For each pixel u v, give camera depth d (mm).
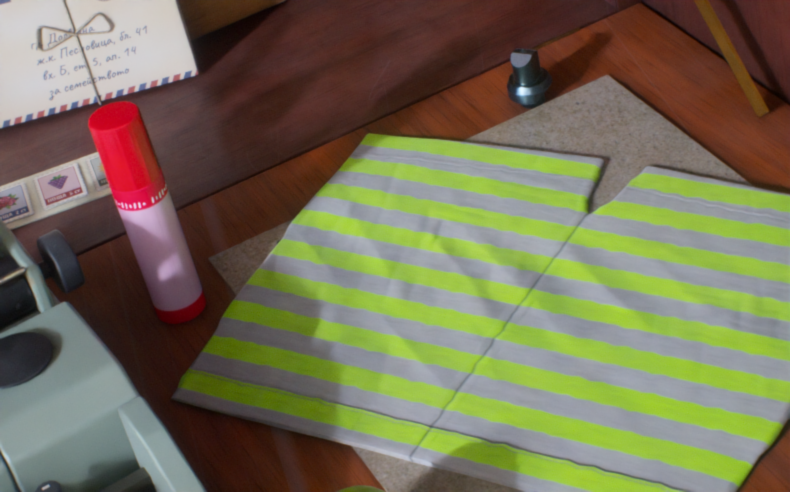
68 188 1213
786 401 924
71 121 1283
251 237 1134
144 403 924
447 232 1088
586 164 1113
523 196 1101
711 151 1108
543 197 1096
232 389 1019
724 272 1010
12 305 987
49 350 955
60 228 1183
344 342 1028
